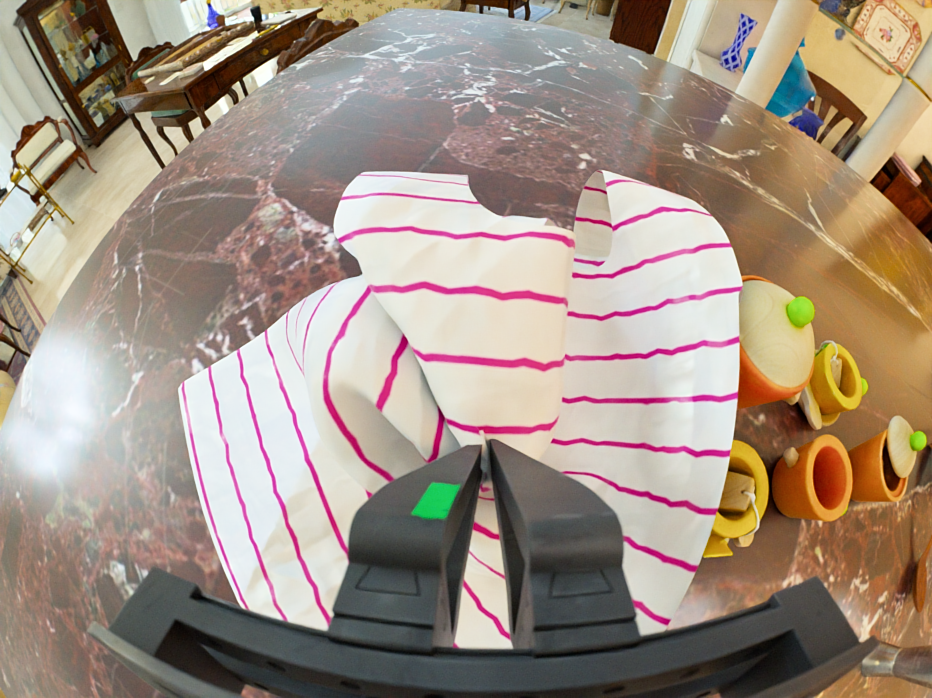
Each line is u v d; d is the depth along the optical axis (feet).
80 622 0.370
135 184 5.416
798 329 0.451
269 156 0.992
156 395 0.644
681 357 0.542
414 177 0.578
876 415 0.676
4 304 4.028
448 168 0.955
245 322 0.731
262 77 7.231
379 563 0.208
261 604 0.475
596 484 0.563
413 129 1.043
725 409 0.452
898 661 0.247
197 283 0.774
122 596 0.437
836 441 0.515
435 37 1.468
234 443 0.611
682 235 0.542
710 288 0.502
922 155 2.538
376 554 0.208
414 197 0.509
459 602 0.297
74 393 0.621
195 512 0.551
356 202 0.511
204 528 0.540
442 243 0.457
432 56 1.336
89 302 0.744
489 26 1.585
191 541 0.524
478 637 0.490
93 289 0.765
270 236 0.838
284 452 0.613
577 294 0.707
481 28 1.560
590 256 0.785
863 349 0.774
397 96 1.148
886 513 0.544
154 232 0.857
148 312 0.735
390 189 0.522
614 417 0.650
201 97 2.907
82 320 0.717
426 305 0.433
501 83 1.215
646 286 0.616
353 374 0.418
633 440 0.617
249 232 0.845
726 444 0.433
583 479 0.557
